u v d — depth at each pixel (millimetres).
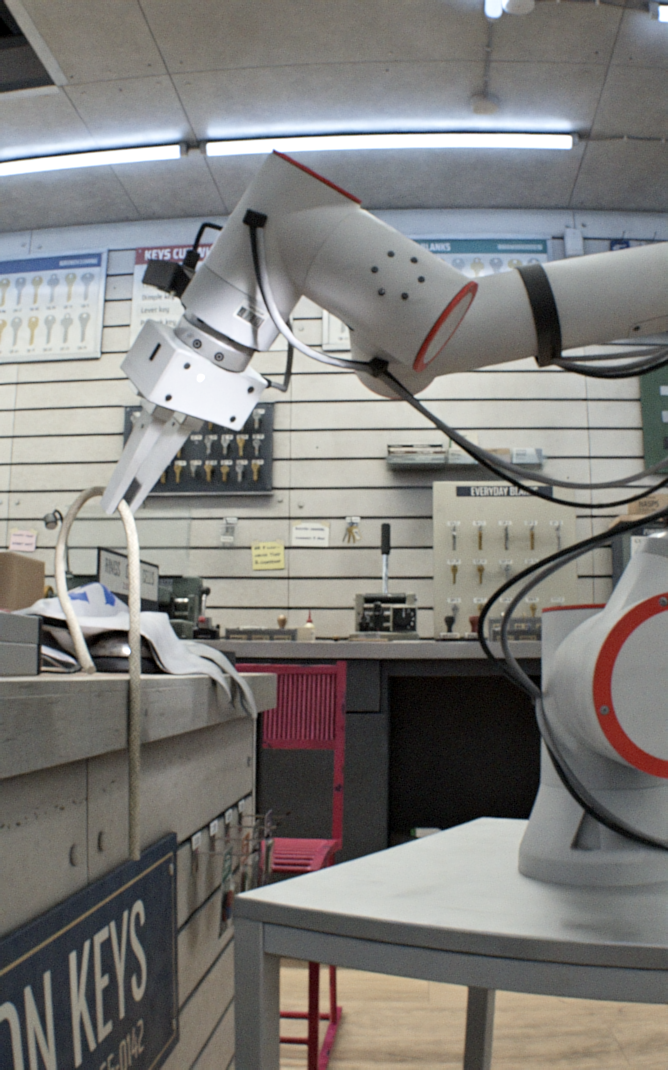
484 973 564
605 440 3257
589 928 559
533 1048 1841
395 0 2238
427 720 3134
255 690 1395
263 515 3339
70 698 635
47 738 590
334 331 3401
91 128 2869
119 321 3499
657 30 2261
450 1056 1828
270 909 652
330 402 3384
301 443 3362
